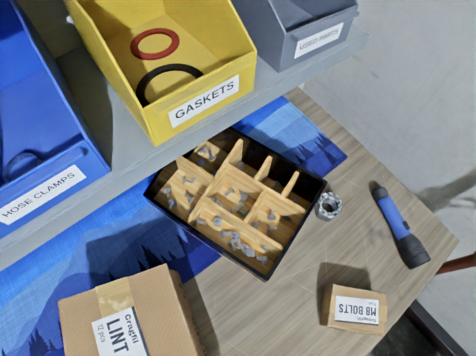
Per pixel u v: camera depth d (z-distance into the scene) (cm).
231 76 28.4
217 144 58.0
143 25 41.2
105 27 37.9
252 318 44.8
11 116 32.3
